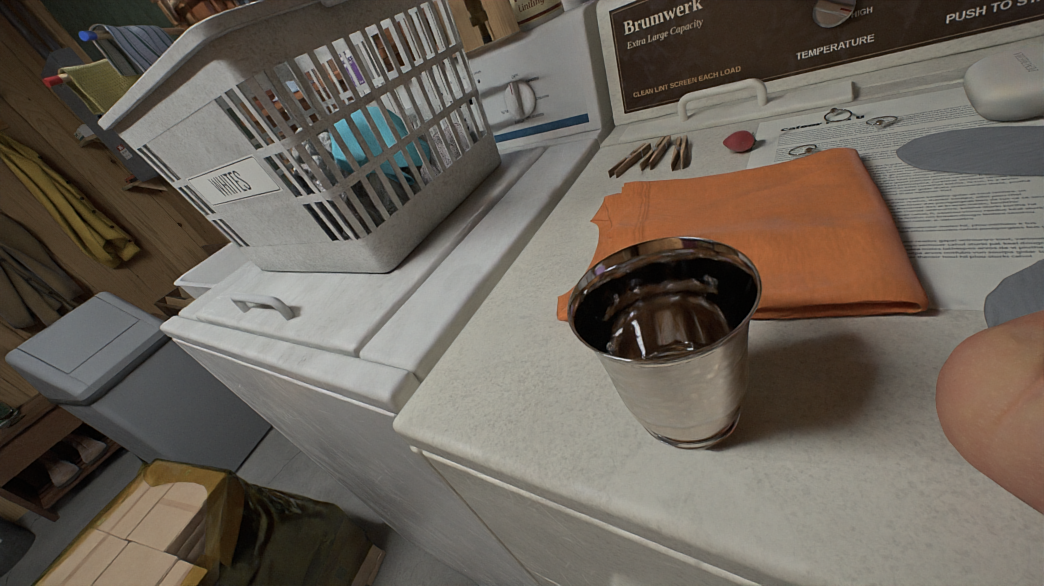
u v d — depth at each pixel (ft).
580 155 2.047
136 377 5.098
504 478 0.894
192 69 1.352
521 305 1.269
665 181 1.411
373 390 1.230
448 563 3.516
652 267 0.774
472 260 1.620
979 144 1.035
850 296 0.784
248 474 5.842
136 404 5.070
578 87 2.174
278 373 1.668
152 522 3.494
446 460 1.055
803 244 0.941
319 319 1.706
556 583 1.415
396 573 3.926
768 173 1.234
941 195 0.965
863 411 0.681
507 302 1.310
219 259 4.347
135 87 1.556
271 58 1.323
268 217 1.905
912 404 0.662
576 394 0.931
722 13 1.716
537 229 1.742
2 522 6.346
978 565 0.503
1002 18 1.335
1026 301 0.705
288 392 1.840
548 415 0.916
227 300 2.360
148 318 5.370
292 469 5.576
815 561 0.562
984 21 1.357
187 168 1.925
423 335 1.347
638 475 0.741
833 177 1.083
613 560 0.905
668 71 1.916
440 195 1.966
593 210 1.557
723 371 0.598
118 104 1.721
